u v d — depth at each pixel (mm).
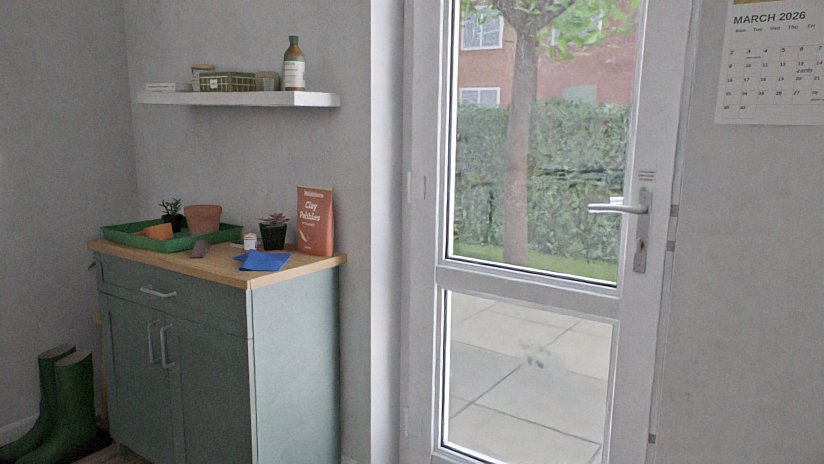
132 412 2146
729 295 1338
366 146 1860
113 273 2075
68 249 2416
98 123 2451
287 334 1823
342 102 1888
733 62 1262
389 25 1850
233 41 2130
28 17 2204
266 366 1769
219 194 2308
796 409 1299
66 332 2451
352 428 2087
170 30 2322
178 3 2270
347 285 1997
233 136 2209
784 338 1290
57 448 2213
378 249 1945
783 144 1238
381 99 1862
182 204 2453
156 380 2023
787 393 1304
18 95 2207
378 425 2069
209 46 2208
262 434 1790
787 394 1304
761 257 1291
